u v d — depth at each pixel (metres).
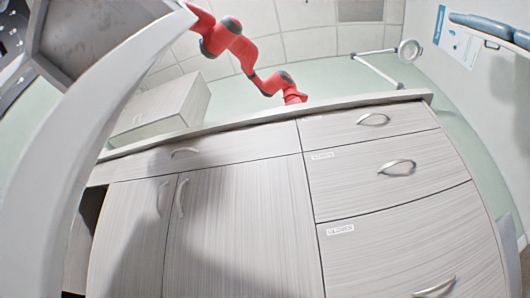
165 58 1.776
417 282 0.243
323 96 1.516
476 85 0.829
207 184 0.504
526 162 0.434
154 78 1.955
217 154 0.565
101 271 0.365
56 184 0.056
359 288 0.276
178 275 0.354
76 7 0.159
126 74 0.123
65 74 0.264
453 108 1.142
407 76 1.502
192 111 1.465
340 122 0.542
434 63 1.269
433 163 0.388
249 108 1.611
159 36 0.172
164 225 0.446
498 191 0.637
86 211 0.764
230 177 0.503
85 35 0.216
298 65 1.931
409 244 0.298
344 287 0.285
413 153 0.423
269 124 0.598
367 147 0.469
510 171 0.587
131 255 0.398
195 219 0.443
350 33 1.687
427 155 0.407
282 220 0.402
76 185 0.251
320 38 1.753
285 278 0.322
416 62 1.551
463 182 0.331
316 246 0.351
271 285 0.318
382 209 0.365
